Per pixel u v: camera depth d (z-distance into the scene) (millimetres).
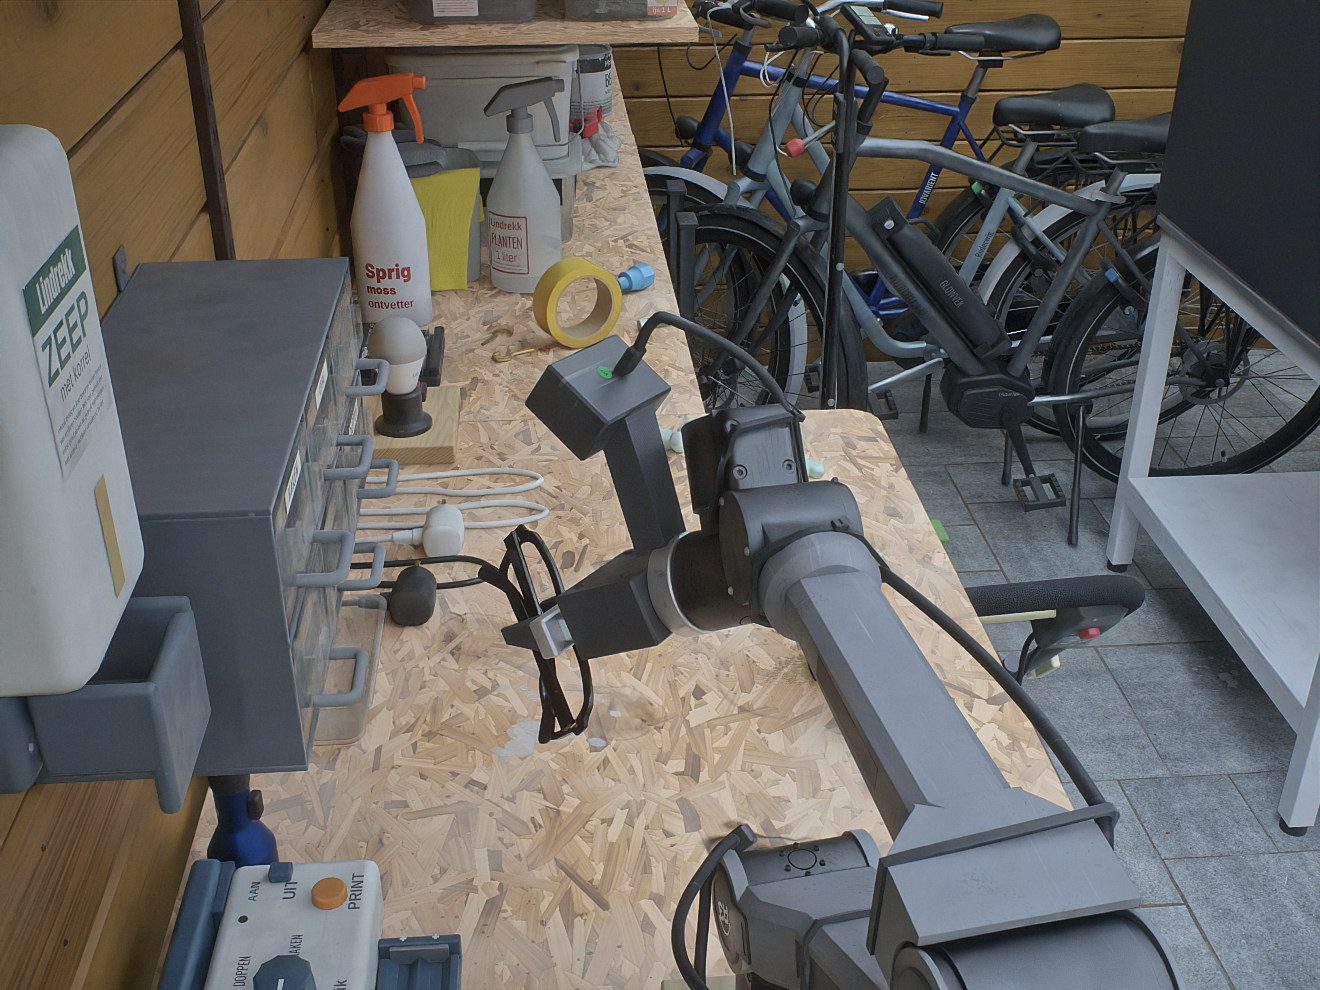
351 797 1048
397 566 1326
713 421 755
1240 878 2328
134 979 904
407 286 1799
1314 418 3349
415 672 1183
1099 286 3091
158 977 900
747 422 736
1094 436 3689
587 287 1961
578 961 912
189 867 985
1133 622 2975
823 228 2978
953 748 547
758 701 1149
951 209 3562
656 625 786
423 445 1496
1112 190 2962
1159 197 2786
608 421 755
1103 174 3193
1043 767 1078
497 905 954
